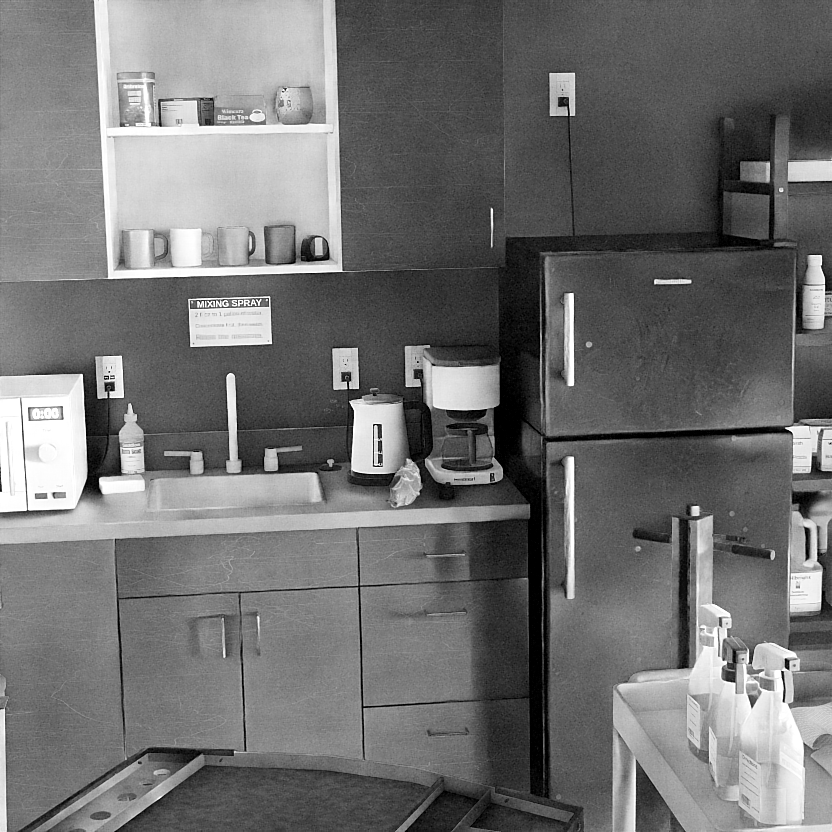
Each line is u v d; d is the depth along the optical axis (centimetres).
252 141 428.8
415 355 443.6
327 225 434.8
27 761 388.5
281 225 417.8
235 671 391.0
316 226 434.5
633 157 442.4
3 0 385.5
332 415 444.4
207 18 422.1
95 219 396.6
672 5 436.8
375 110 400.3
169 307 434.2
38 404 383.5
